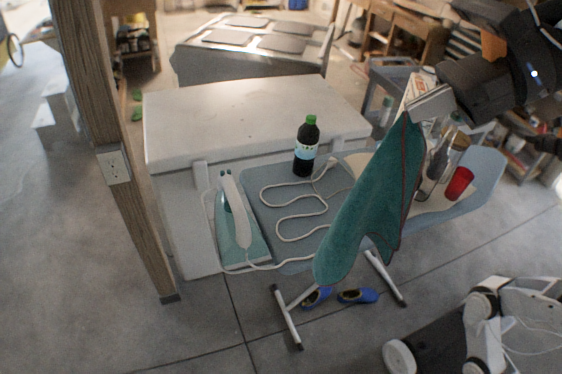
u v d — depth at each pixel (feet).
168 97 4.215
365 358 4.492
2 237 5.184
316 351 4.536
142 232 3.520
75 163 7.001
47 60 11.581
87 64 2.050
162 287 4.485
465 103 1.023
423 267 5.837
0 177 6.355
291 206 2.823
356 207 1.512
